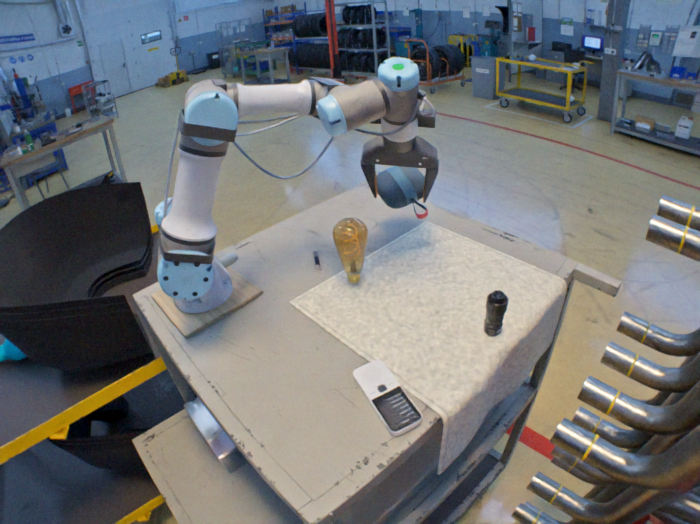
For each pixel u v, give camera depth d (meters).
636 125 4.591
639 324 0.676
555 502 0.655
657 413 0.496
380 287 0.815
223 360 0.681
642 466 0.432
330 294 0.809
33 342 0.804
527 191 3.416
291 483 0.487
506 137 4.664
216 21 13.333
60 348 0.839
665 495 0.462
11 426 0.830
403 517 0.789
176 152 5.180
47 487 1.184
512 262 0.849
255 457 0.522
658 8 6.028
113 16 10.599
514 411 0.991
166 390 1.621
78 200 1.350
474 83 6.417
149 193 4.058
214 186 0.597
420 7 10.165
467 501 1.182
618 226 2.839
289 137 5.146
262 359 0.680
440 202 3.333
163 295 0.833
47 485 1.190
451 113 5.644
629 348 1.832
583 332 1.985
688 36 3.999
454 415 0.574
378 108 0.607
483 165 3.948
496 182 3.599
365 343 0.692
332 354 0.681
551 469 1.376
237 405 0.599
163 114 7.649
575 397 1.652
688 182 3.482
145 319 0.824
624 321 0.696
